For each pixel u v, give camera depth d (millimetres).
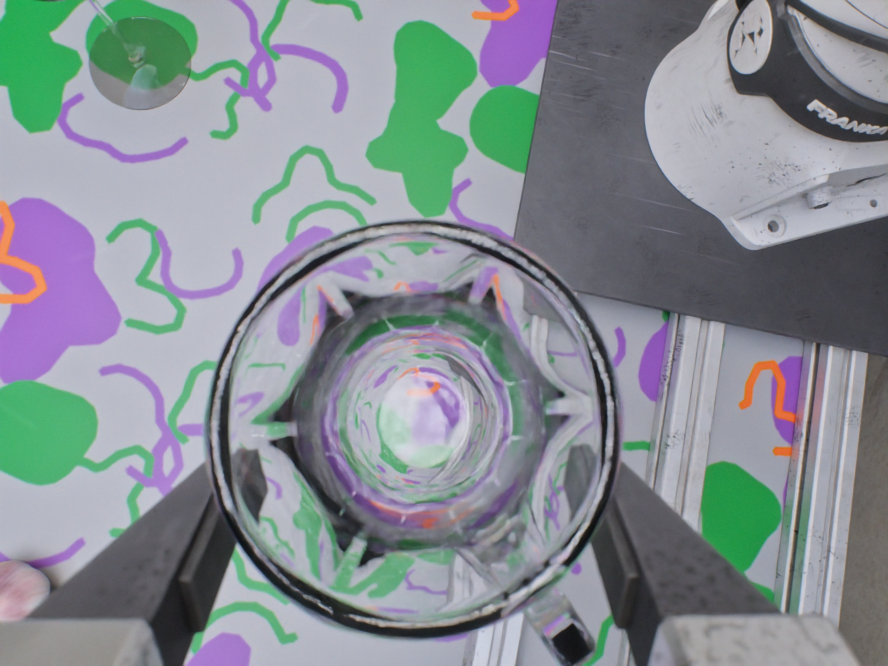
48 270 423
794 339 468
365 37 462
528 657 426
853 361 439
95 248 428
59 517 407
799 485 444
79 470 412
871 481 801
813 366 454
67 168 432
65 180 431
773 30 310
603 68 438
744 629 76
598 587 435
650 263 426
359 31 462
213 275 433
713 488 450
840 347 437
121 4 448
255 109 449
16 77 435
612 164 431
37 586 379
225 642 409
